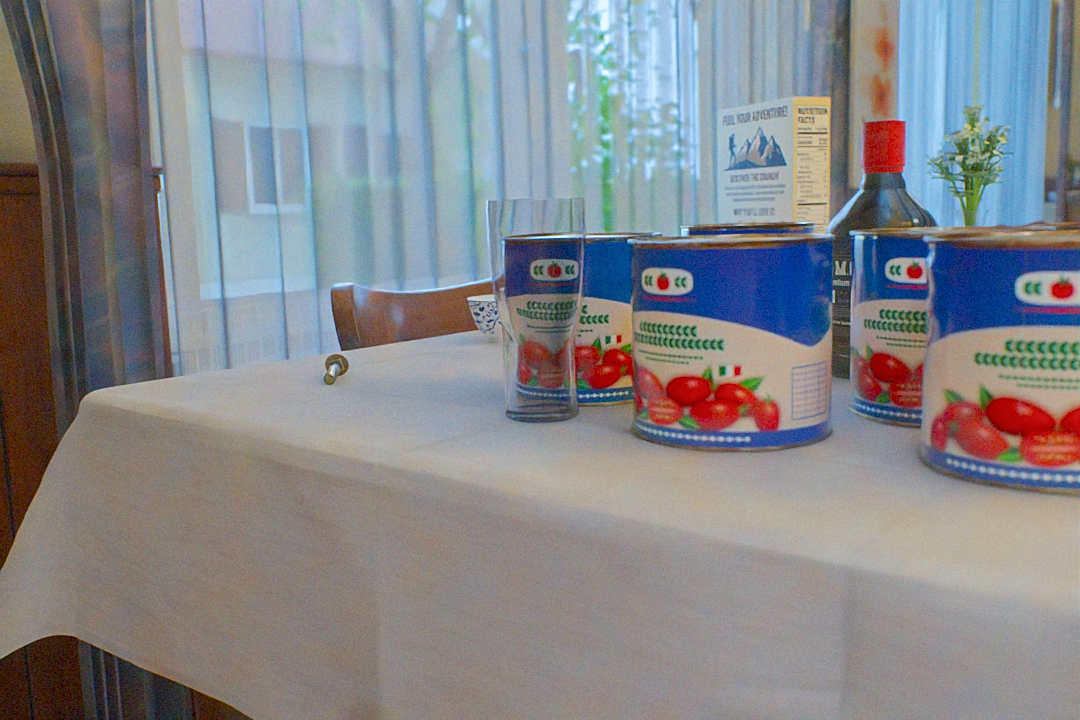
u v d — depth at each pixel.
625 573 0.535
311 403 0.857
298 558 0.730
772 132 1.482
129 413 0.880
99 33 1.469
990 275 0.544
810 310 0.651
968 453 0.565
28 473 1.591
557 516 0.565
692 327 0.646
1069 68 5.274
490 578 0.603
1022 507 0.517
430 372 1.004
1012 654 0.412
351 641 0.694
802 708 0.477
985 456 0.557
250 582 0.771
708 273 0.637
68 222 1.439
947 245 0.568
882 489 0.556
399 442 0.702
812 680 0.474
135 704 1.556
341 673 0.712
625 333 0.810
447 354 1.127
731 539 0.498
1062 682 0.399
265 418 0.798
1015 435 0.544
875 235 0.709
